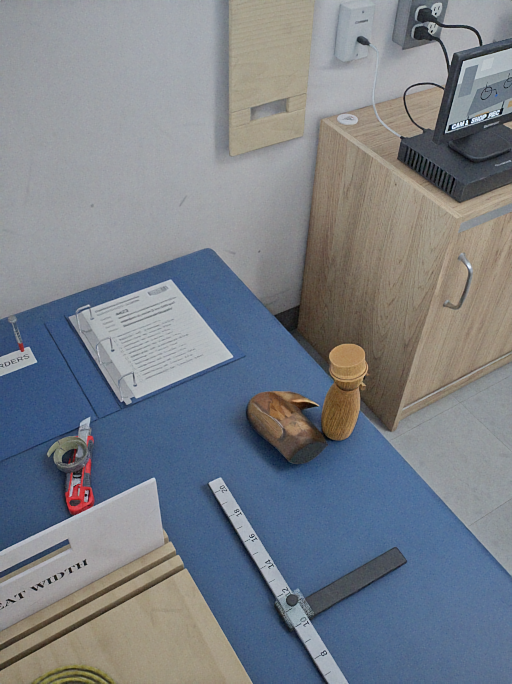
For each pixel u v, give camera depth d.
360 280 1.712
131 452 1.182
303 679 0.929
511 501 1.715
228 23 1.324
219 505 1.115
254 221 1.720
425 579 1.037
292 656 0.950
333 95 1.592
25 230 1.374
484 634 0.981
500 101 1.353
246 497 1.127
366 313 1.745
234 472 1.161
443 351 1.727
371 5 1.435
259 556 1.039
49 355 1.333
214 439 1.208
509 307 1.775
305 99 1.502
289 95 1.470
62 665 0.893
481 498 1.718
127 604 0.953
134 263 1.591
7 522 1.080
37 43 1.153
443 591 1.024
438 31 1.578
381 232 1.563
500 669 0.947
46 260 1.450
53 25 1.148
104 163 1.374
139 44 1.252
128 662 0.899
